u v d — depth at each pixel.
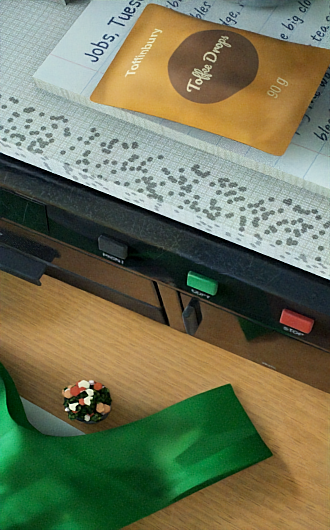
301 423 0.596
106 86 0.483
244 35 0.477
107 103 0.478
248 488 0.581
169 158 0.490
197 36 0.476
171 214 0.489
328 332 0.488
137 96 0.473
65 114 0.507
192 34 0.477
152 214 0.504
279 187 0.477
